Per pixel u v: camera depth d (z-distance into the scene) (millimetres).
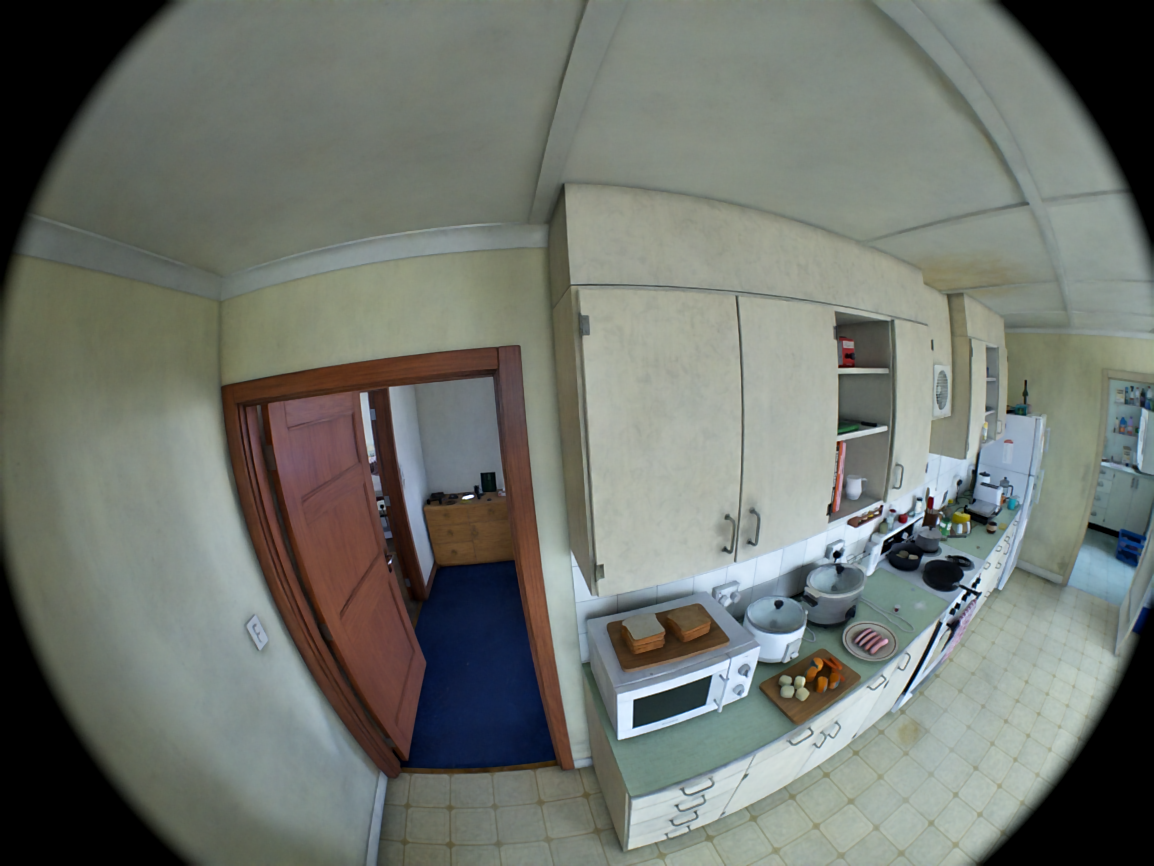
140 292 376
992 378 1396
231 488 796
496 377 1019
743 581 1293
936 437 1499
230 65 117
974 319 1221
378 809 821
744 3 176
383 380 910
